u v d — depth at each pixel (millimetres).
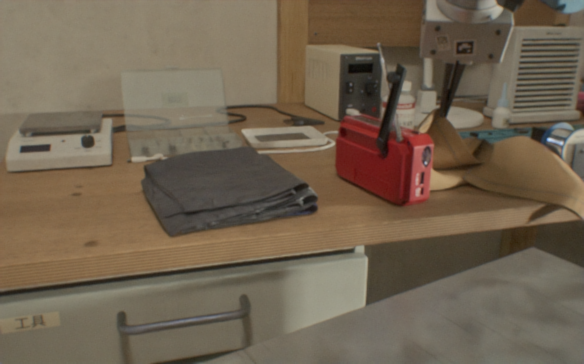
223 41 1205
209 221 543
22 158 718
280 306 586
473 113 1053
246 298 560
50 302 512
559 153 708
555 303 449
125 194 649
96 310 527
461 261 1583
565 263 518
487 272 499
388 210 609
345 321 420
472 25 577
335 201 634
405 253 1518
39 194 646
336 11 1204
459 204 629
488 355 382
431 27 587
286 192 574
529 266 512
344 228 563
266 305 580
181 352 568
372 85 1016
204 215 549
